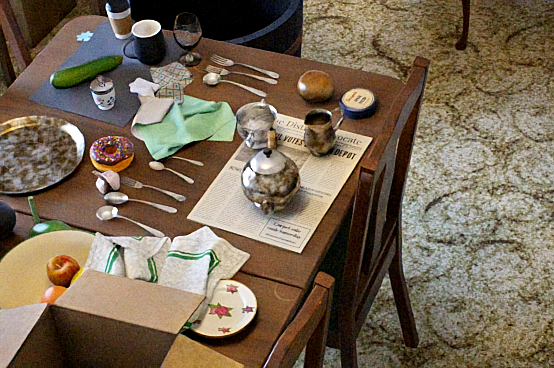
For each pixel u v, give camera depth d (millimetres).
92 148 2964
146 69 3248
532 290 3608
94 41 3354
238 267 2704
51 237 2714
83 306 2402
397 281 3317
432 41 4510
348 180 2888
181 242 2751
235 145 3008
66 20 4766
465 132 4134
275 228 2781
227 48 3296
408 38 4534
